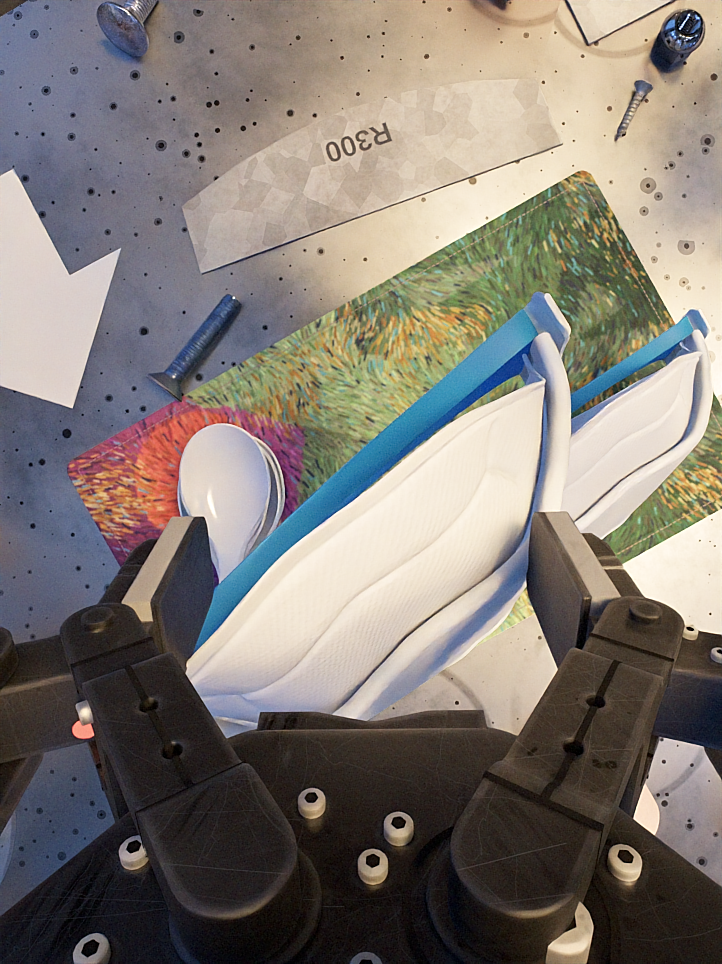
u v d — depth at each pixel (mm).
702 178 379
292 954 61
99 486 385
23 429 387
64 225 385
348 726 90
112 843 73
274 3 381
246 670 139
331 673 153
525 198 381
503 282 380
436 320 381
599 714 81
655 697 86
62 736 109
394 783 80
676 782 385
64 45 383
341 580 129
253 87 382
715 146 379
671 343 307
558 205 379
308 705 161
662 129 379
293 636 134
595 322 379
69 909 66
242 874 60
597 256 379
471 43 380
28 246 384
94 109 383
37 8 383
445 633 159
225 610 184
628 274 379
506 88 378
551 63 379
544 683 386
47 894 68
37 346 385
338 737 87
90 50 383
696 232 380
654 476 296
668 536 381
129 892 68
